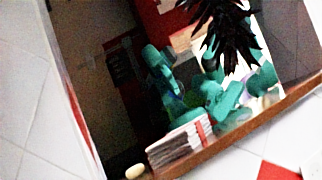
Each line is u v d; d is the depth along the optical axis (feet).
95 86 12.627
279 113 2.949
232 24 4.002
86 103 12.525
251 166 2.934
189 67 9.562
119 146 12.513
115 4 13.027
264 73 6.539
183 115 6.831
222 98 5.402
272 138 2.983
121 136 12.558
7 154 2.694
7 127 2.717
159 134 12.730
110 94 12.664
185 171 2.796
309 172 2.962
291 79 3.974
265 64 6.550
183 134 3.082
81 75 12.605
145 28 11.719
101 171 3.569
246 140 2.951
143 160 12.565
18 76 2.772
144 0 11.816
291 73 3.927
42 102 2.777
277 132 2.994
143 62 12.928
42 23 2.902
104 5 12.972
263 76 6.565
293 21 3.496
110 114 12.591
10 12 2.816
